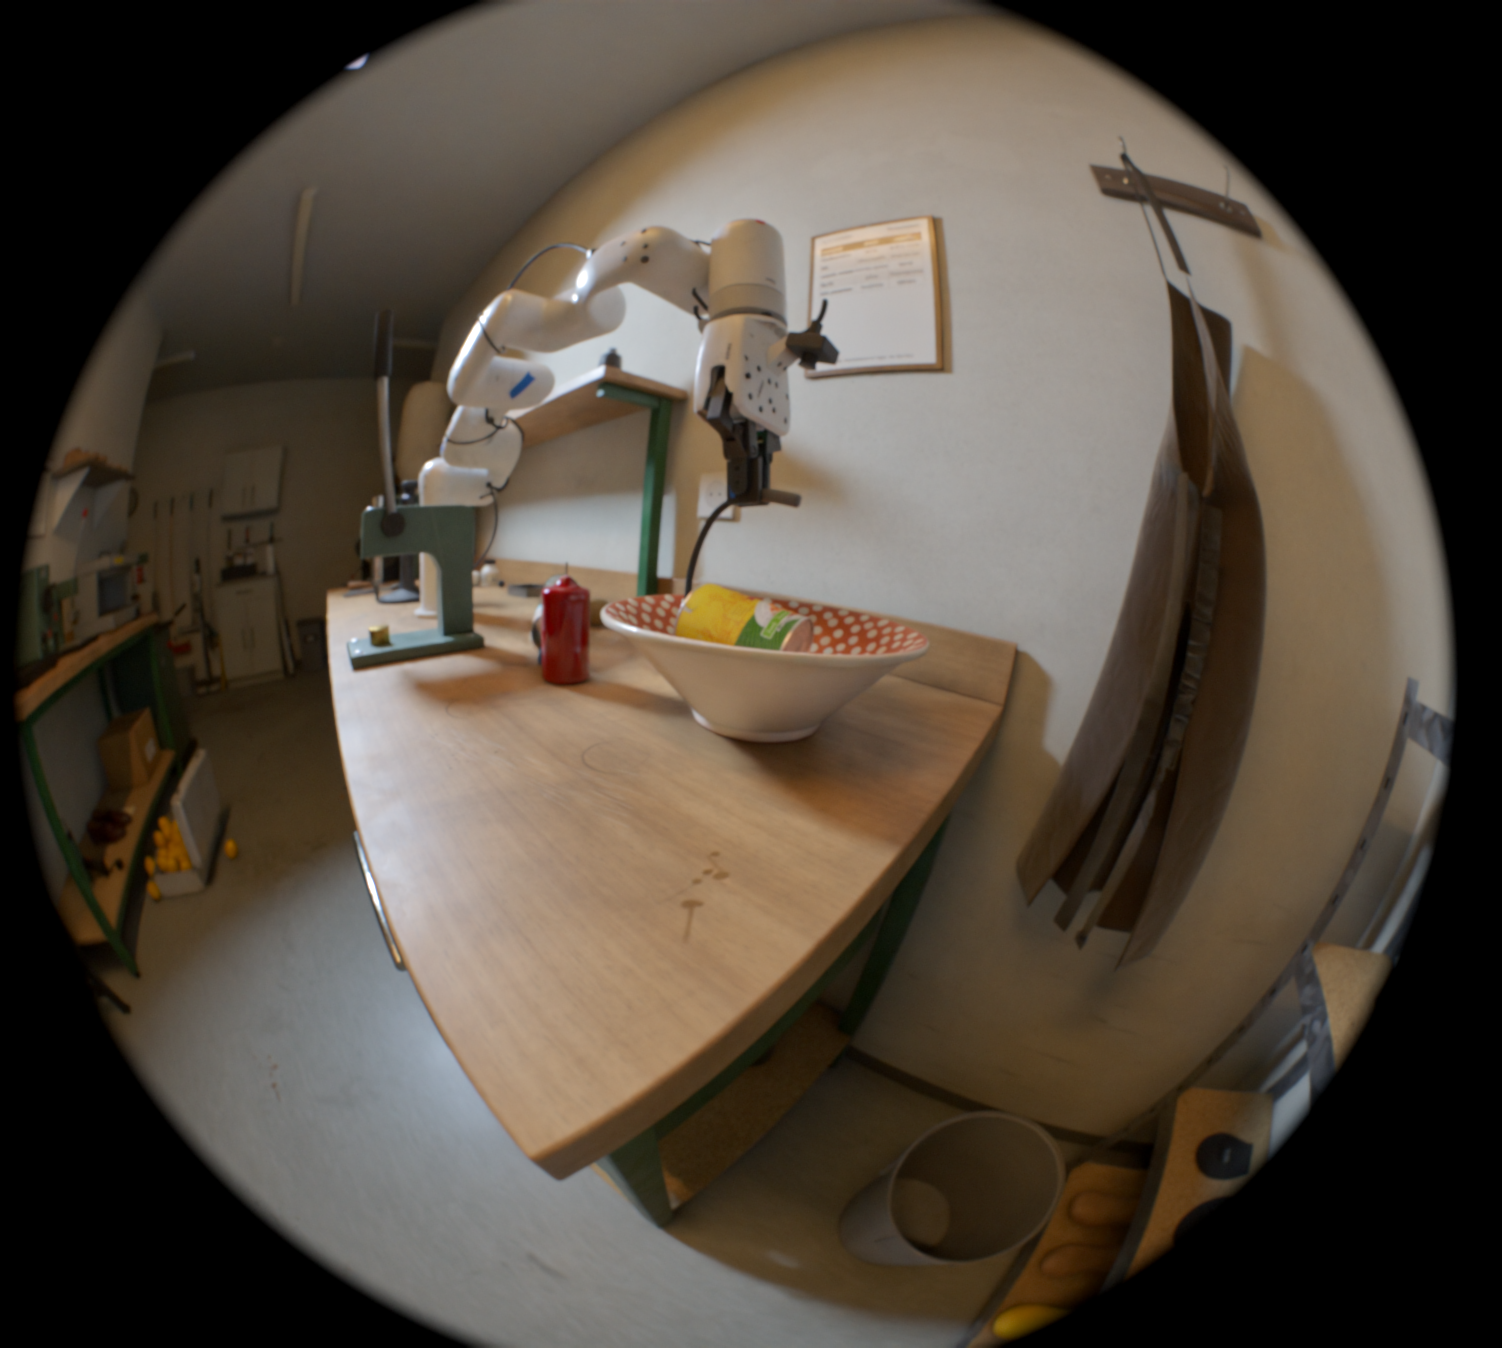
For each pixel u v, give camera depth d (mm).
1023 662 516
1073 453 417
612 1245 300
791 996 168
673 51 331
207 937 513
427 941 139
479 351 442
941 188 377
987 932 579
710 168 623
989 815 569
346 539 3086
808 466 670
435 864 185
